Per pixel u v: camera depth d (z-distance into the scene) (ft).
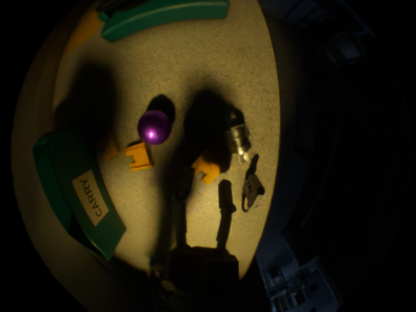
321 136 3.492
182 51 0.422
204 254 0.228
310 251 2.790
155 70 0.440
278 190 3.958
